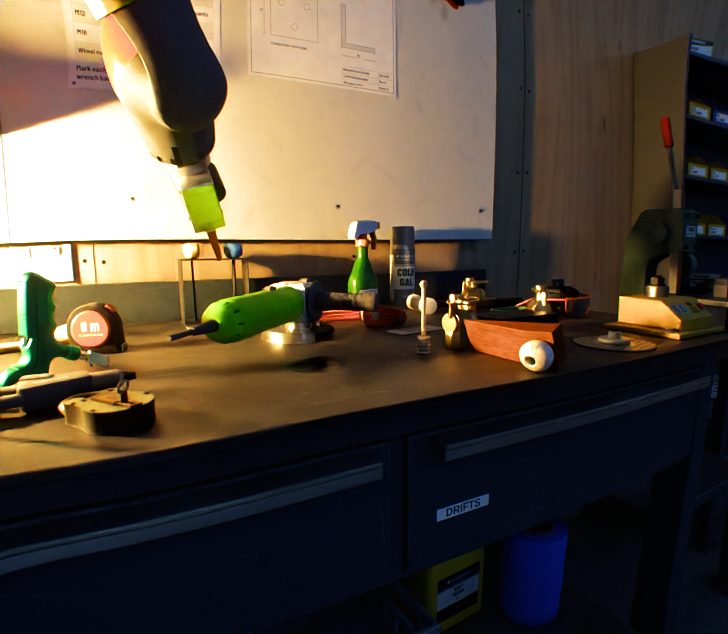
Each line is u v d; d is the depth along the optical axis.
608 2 1.597
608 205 1.722
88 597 0.417
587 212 1.673
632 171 1.764
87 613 0.419
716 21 1.902
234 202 1.071
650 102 1.659
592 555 1.646
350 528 0.542
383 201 1.247
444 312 1.160
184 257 1.073
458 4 1.256
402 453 0.572
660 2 1.727
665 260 1.685
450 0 1.257
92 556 0.415
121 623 0.434
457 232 1.374
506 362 0.654
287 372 0.612
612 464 0.765
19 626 0.395
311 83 1.113
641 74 1.673
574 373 0.607
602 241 1.732
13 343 0.751
